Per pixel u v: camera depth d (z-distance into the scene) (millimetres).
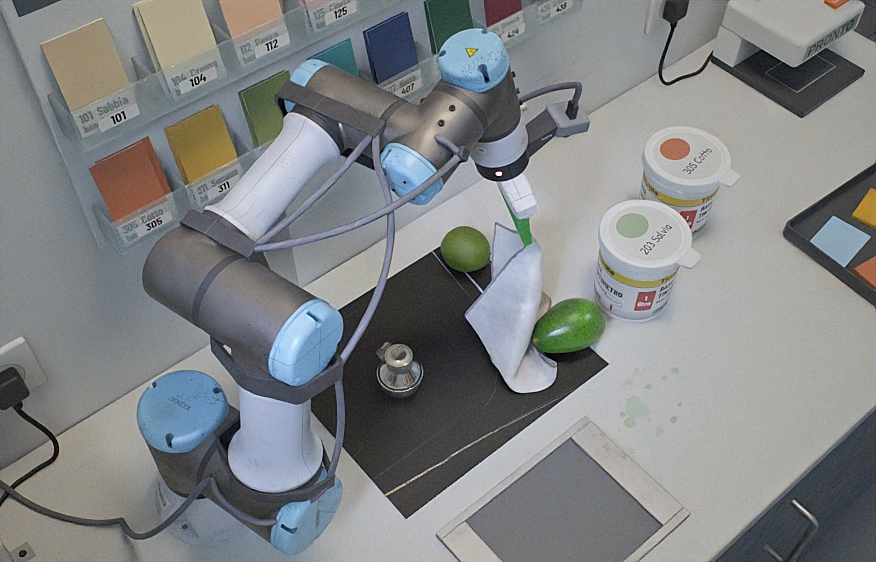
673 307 1340
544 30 1371
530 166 1514
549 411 1233
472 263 1337
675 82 1644
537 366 1270
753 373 1271
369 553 1112
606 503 1149
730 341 1304
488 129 939
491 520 1134
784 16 1558
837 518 1972
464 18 1202
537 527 1129
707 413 1232
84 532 1126
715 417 1229
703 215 1380
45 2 842
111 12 891
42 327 1084
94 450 1194
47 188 973
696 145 1361
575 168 1512
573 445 1198
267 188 879
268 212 880
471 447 1198
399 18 1142
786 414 1232
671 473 1179
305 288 1357
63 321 1100
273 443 894
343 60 1116
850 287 1361
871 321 1326
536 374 1264
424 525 1134
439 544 1119
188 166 1046
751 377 1267
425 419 1223
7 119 896
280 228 843
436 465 1182
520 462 1187
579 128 1006
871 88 1637
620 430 1216
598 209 1456
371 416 1225
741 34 1594
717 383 1261
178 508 993
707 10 1649
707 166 1334
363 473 1176
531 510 1143
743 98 1619
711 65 1674
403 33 1154
